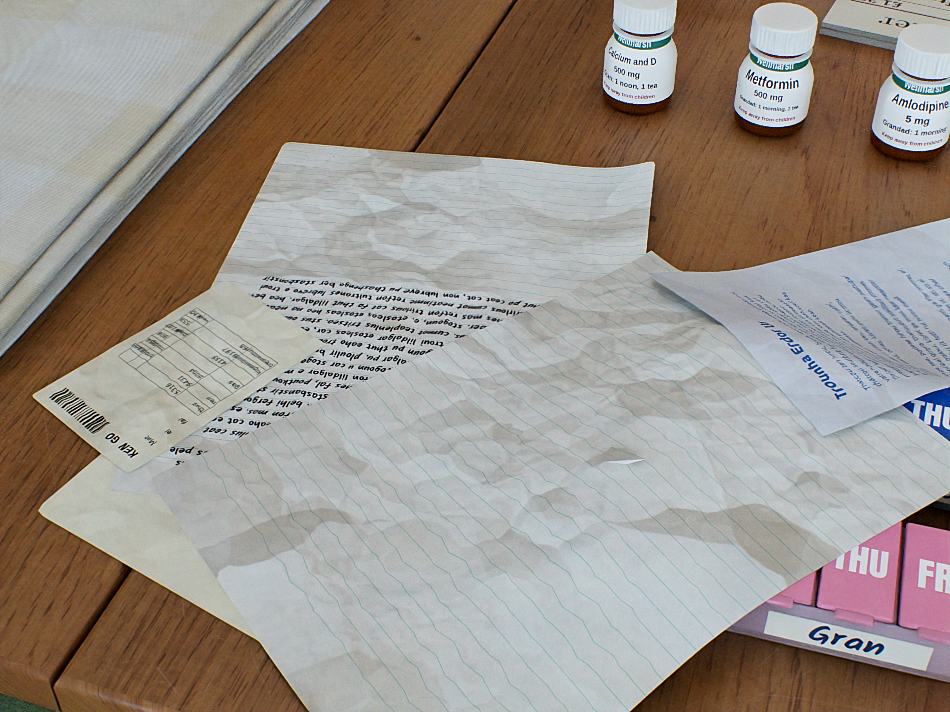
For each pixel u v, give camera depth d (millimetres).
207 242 711
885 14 878
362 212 728
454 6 907
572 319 654
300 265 693
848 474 542
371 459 589
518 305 667
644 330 631
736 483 538
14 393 625
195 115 778
